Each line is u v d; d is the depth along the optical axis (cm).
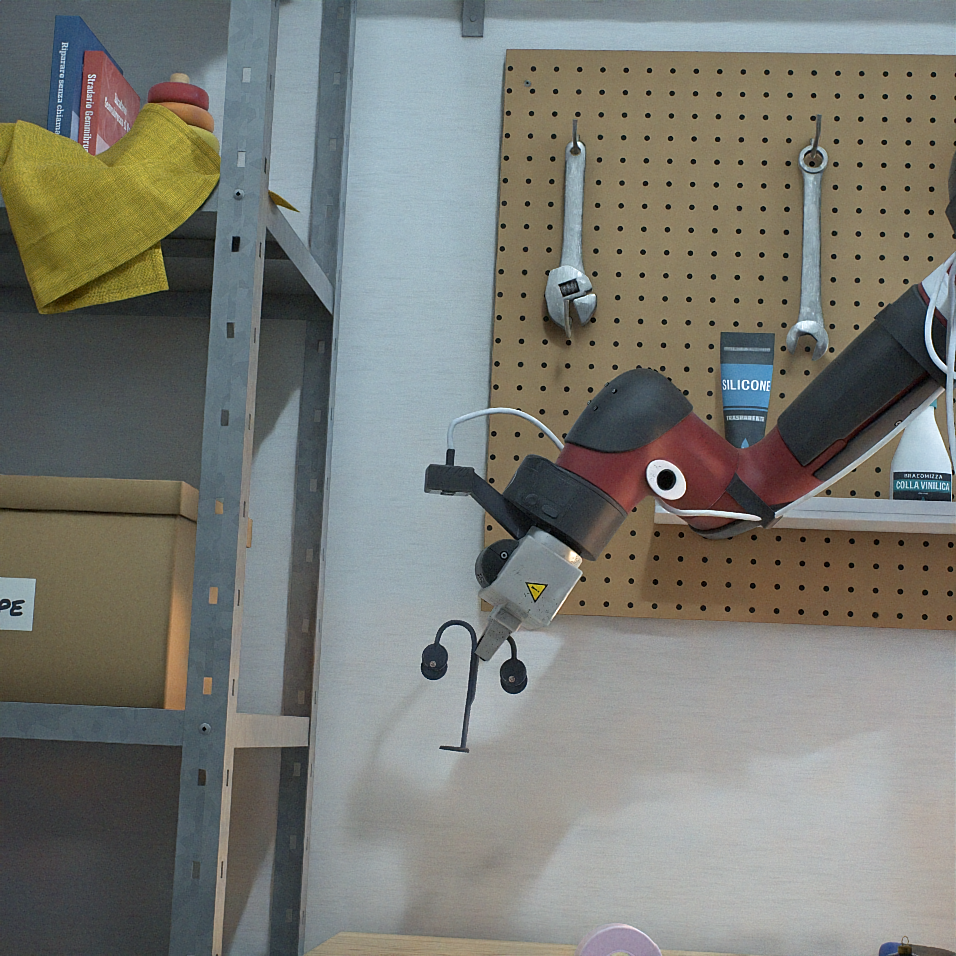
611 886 204.2
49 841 210.1
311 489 212.7
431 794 207.2
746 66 212.5
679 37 215.9
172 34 221.2
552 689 207.5
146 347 216.5
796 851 203.0
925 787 202.8
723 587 205.2
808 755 204.2
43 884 209.5
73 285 168.7
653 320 209.7
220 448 166.6
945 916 200.9
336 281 210.8
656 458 178.3
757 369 202.8
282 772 207.3
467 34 217.6
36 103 221.5
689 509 182.8
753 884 203.0
